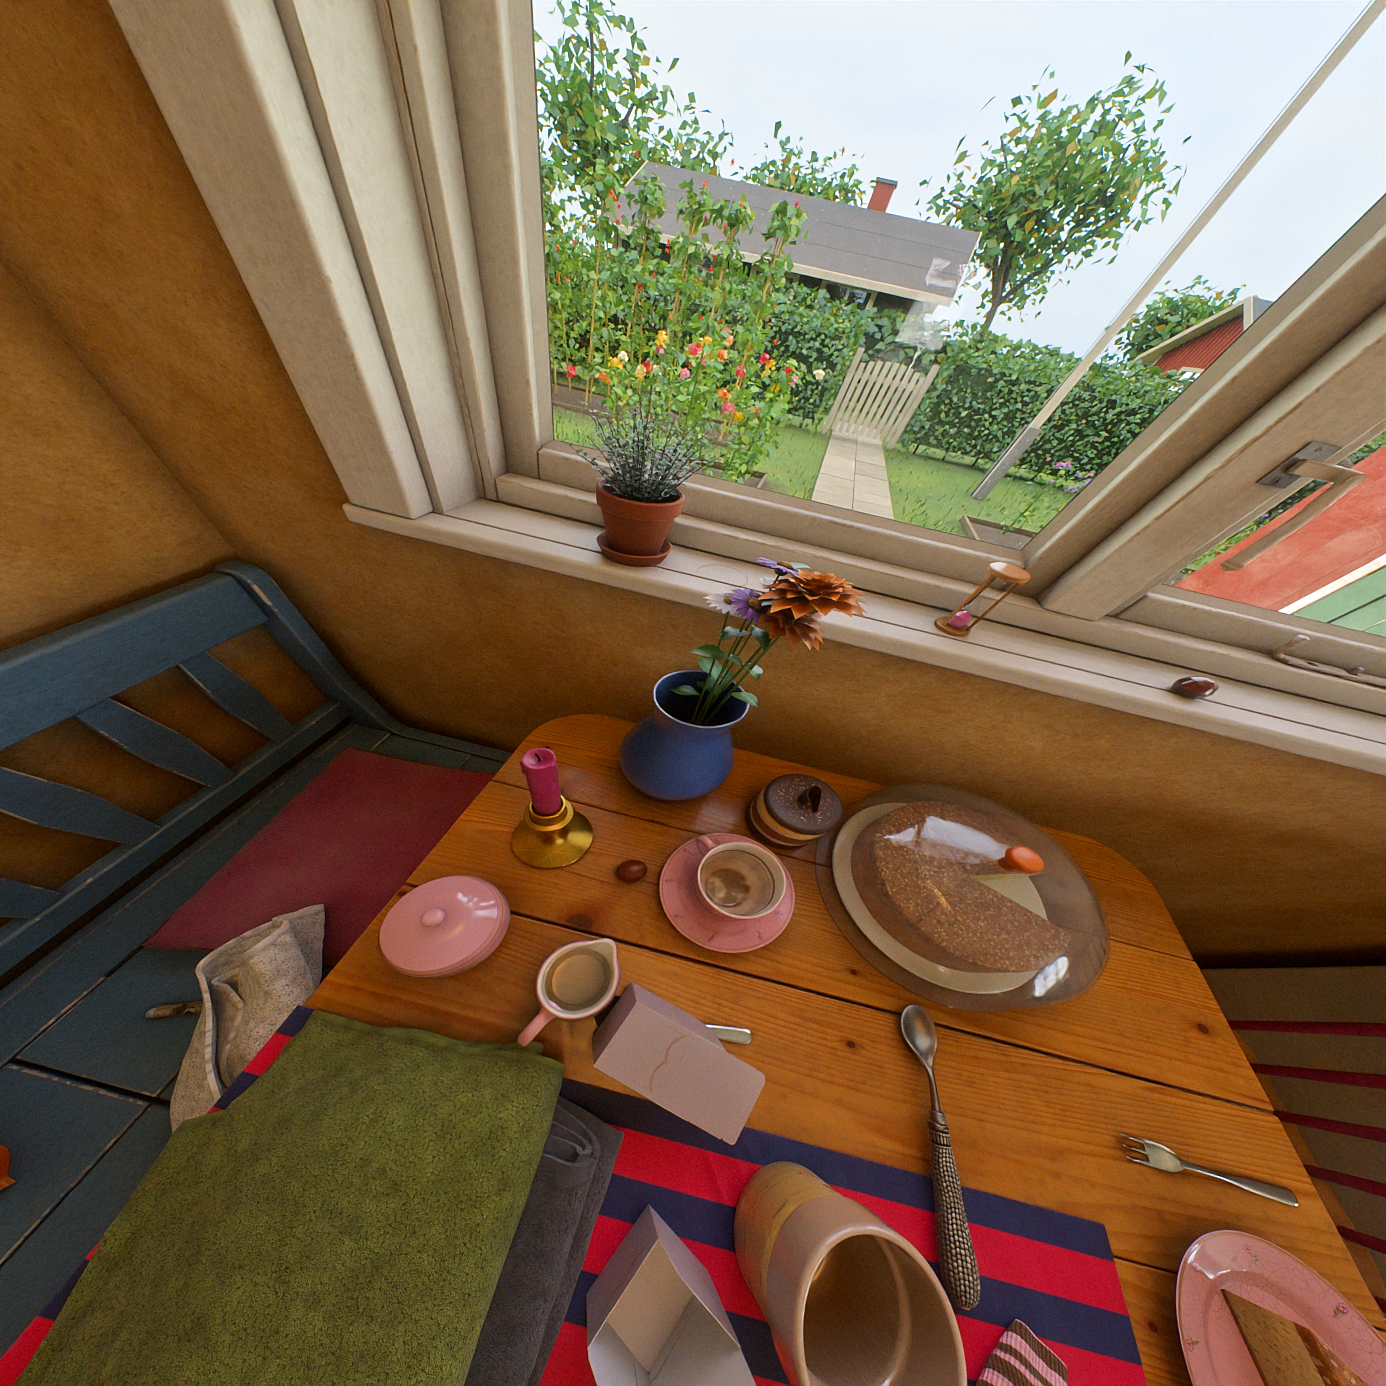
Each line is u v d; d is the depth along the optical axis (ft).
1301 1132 2.422
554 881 1.386
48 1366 0.666
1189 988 1.477
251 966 1.300
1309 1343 0.848
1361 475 0.939
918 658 1.336
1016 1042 1.273
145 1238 0.759
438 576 1.650
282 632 1.977
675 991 1.223
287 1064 0.965
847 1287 0.843
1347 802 1.579
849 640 1.337
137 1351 0.646
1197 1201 1.083
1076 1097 1.199
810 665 1.605
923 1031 1.244
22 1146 1.366
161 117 0.803
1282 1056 2.594
